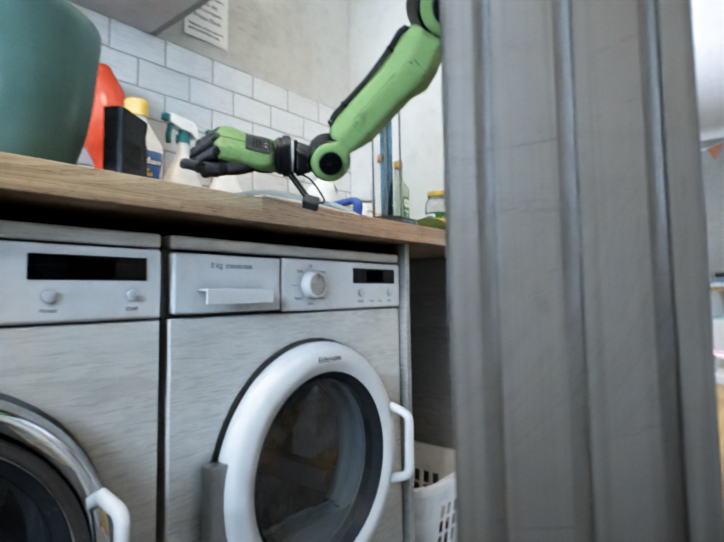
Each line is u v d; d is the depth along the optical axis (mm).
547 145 232
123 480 679
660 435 214
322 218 927
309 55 1839
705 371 212
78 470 594
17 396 590
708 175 5309
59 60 677
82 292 648
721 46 3474
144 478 701
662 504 212
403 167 1821
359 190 1947
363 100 785
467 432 231
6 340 584
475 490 228
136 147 777
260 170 803
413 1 740
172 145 1384
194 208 720
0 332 580
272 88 1681
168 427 734
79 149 754
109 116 738
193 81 1446
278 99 1699
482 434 229
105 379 668
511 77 237
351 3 2021
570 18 235
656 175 226
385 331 1155
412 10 749
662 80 224
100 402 662
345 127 794
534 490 223
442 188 1714
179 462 743
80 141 747
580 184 228
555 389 224
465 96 241
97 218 755
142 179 662
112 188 631
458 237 238
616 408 218
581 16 233
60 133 695
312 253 982
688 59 222
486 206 241
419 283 1730
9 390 584
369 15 1958
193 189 721
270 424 827
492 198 240
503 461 231
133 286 700
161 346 754
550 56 234
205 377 785
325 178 820
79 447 617
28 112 649
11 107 633
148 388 713
